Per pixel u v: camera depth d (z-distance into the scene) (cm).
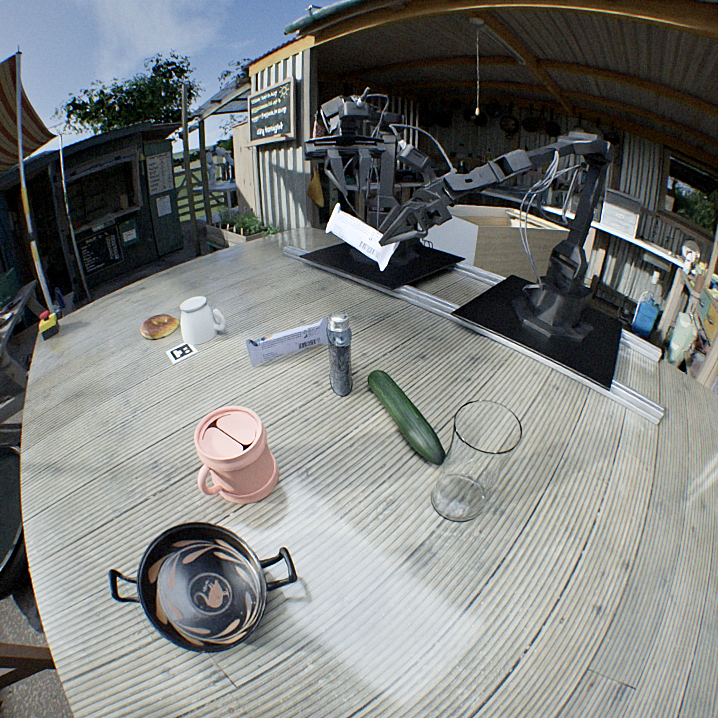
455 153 355.9
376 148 53.3
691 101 66.8
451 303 75.2
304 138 194.8
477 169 47.2
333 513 36.7
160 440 44.1
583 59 104.2
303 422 49.1
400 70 235.3
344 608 26.7
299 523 35.3
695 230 176.1
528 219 208.8
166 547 27.1
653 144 173.8
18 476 93.4
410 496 38.7
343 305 80.1
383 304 80.7
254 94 199.7
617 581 23.9
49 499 30.1
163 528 32.1
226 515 35.3
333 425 48.7
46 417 44.1
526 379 57.3
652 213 211.0
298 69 167.1
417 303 79.7
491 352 64.4
